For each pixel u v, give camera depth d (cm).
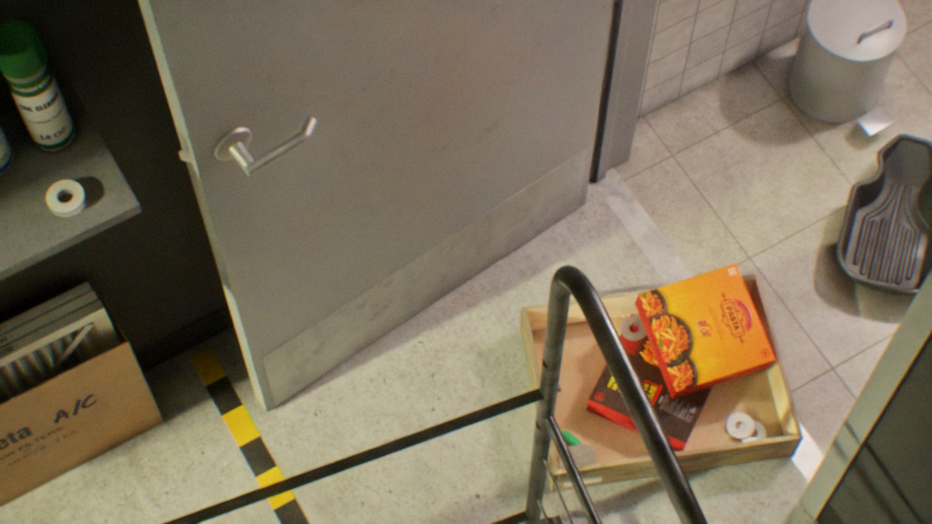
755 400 328.7
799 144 358.3
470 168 300.9
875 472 282.6
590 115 316.7
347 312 315.4
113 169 238.2
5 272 231.1
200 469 323.9
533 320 332.9
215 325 333.8
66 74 243.3
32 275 283.0
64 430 308.3
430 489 321.5
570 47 288.6
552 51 285.4
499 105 288.5
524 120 299.7
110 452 325.8
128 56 247.6
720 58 359.0
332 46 239.3
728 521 317.9
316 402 330.5
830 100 353.6
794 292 341.2
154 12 206.9
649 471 318.6
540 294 341.5
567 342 335.2
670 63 347.9
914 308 239.2
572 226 349.1
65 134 238.0
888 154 350.6
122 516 319.5
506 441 326.1
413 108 269.4
